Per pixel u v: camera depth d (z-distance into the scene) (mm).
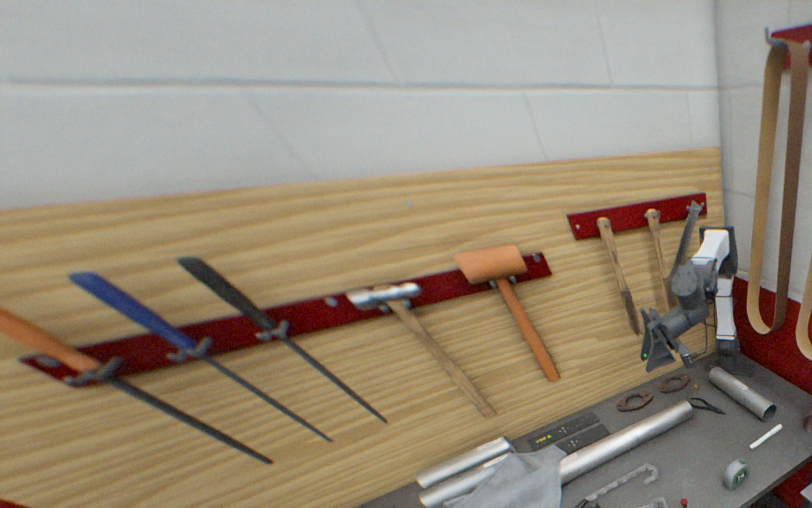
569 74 631
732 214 974
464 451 897
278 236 520
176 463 587
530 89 611
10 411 464
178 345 489
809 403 1058
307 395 643
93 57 384
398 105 531
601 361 1002
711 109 817
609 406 1068
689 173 852
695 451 919
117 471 552
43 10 357
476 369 802
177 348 514
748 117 777
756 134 784
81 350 466
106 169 422
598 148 722
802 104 624
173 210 455
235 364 565
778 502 1648
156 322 466
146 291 477
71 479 528
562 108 651
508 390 878
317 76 475
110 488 557
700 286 661
